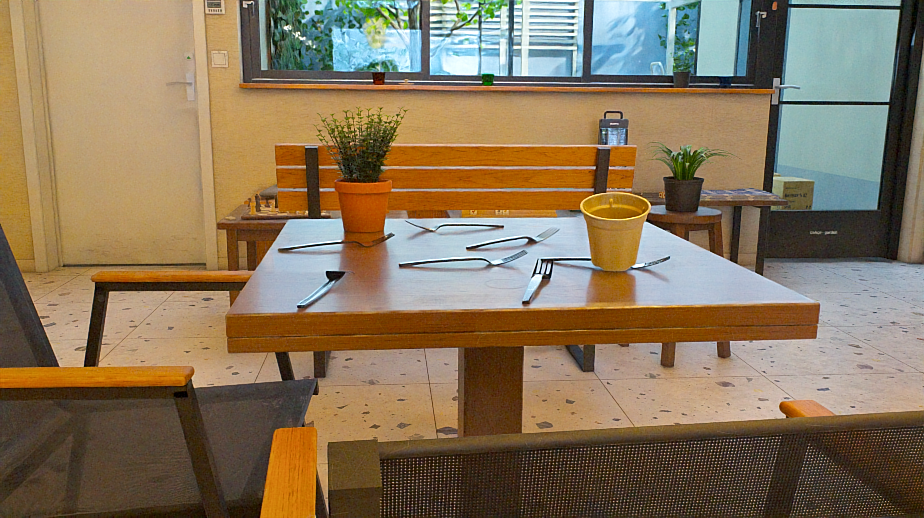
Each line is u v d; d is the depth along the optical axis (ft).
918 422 1.151
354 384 9.150
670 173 15.382
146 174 14.982
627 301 3.106
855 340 11.018
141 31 14.479
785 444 1.153
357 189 4.479
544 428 7.996
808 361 10.118
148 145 14.882
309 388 4.799
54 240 14.892
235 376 9.370
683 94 15.102
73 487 3.760
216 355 10.109
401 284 3.345
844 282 14.477
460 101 14.742
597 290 3.277
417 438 7.733
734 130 15.331
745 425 1.109
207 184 14.570
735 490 1.175
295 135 14.588
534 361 10.004
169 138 14.892
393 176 8.837
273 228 10.904
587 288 3.309
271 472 2.343
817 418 1.131
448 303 3.049
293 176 8.736
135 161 14.917
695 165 9.737
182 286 4.888
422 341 2.972
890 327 11.662
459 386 4.265
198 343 10.584
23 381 3.093
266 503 2.167
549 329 3.017
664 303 3.082
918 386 9.284
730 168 15.473
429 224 4.893
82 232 15.084
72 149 14.772
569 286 3.340
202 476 3.248
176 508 3.461
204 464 3.238
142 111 14.753
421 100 14.673
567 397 8.823
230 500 3.503
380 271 3.585
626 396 8.871
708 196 14.174
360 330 2.936
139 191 15.031
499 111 14.844
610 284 3.383
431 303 3.046
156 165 14.967
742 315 3.091
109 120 14.731
